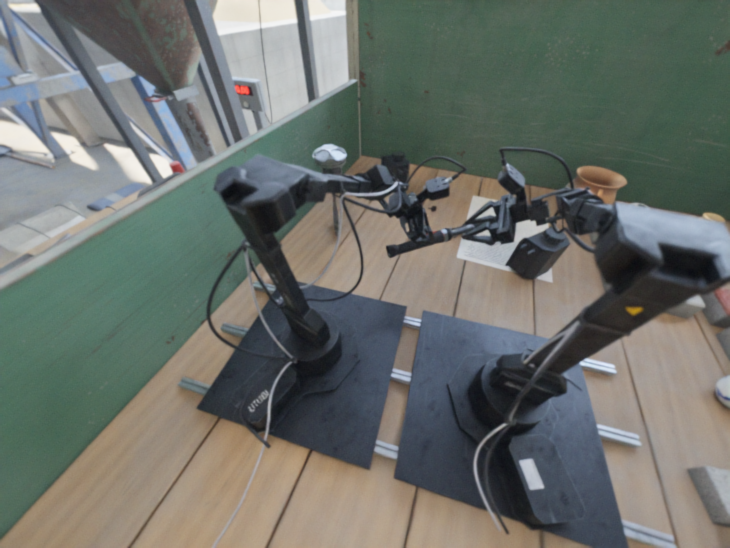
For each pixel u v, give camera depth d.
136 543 0.437
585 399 0.567
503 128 1.106
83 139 3.471
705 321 0.730
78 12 1.044
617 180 0.983
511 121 1.079
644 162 1.014
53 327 0.434
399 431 0.549
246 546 0.436
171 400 0.589
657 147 0.971
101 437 0.540
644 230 0.242
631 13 0.787
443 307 0.760
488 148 1.179
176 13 1.099
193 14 0.969
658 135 0.948
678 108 0.884
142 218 0.515
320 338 0.518
